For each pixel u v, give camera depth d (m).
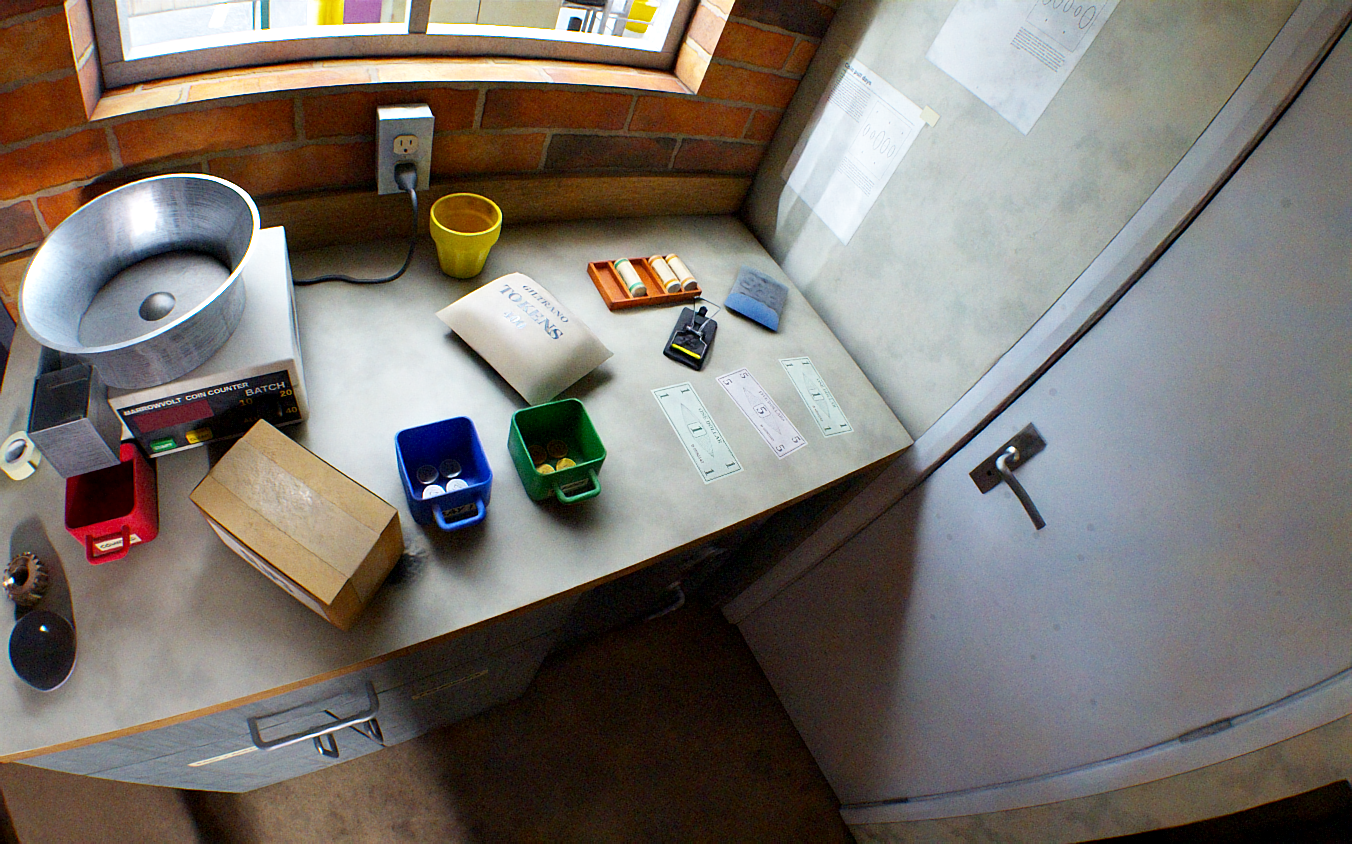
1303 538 0.449
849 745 1.263
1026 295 0.727
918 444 0.944
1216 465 0.547
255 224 0.455
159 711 0.349
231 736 0.482
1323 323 0.404
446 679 0.694
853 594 1.167
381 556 0.479
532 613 0.606
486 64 0.725
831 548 1.185
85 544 0.370
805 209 1.037
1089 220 0.622
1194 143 0.480
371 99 0.624
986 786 0.929
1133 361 0.626
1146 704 0.648
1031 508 0.738
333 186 0.692
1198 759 0.557
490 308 0.696
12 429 0.400
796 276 1.098
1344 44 0.291
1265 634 0.493
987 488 0.854
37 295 0.326
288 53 0.575
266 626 0.441
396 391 0.650
